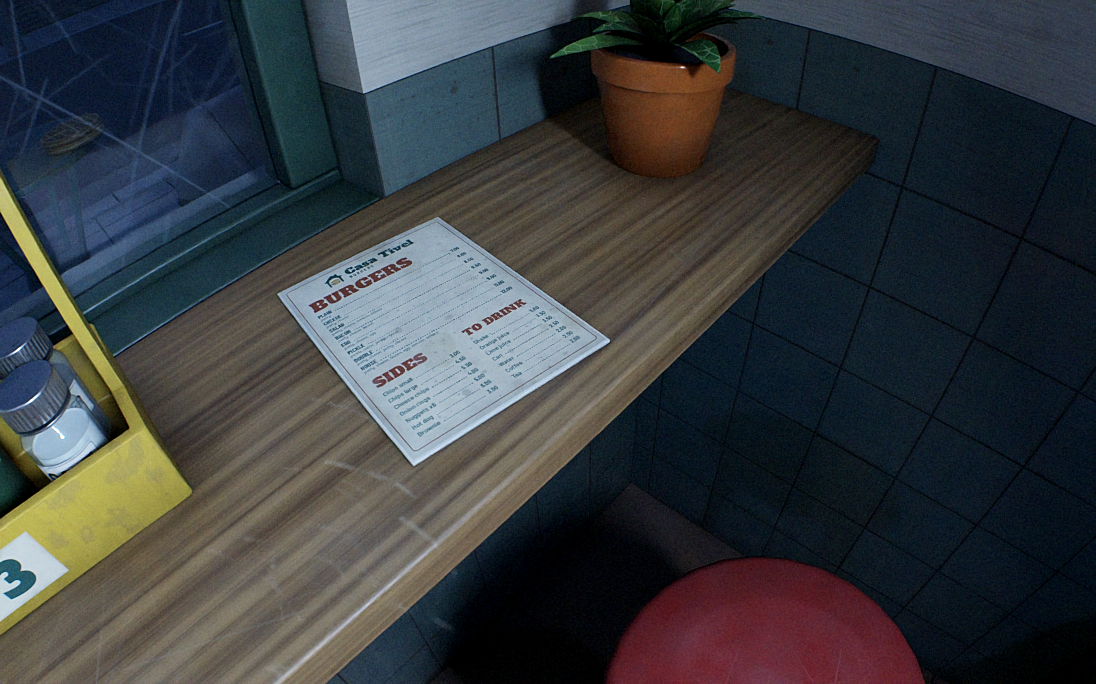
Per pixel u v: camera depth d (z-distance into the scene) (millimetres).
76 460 273
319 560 300
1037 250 592
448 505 325
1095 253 546
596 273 465
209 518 316
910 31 561
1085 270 562
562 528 1275
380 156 534
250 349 413
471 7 525
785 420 1018
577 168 584
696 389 1129
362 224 523
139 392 385
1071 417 656
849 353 856
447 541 315
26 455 333
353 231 516
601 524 1388
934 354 758
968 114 569
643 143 538
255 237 519
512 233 505
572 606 1248
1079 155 509
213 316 441
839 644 523
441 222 515
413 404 372
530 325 420
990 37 509
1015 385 694
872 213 716
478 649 1181
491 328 419
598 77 515
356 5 440
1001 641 925
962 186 617
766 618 547
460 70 554
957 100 569
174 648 261
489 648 1183
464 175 579
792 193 551
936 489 869
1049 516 745
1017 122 537
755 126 658
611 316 430
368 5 448
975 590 912
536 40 607
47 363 262
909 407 830
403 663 1011
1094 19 432
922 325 749
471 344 408
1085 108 481
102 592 279
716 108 528
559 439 360
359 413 371
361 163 555
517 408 373
